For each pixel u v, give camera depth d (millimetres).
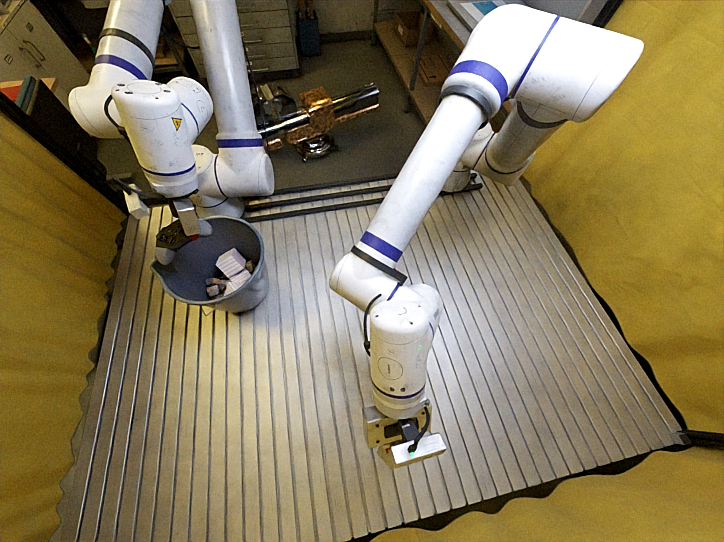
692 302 798
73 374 842
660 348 892
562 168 1119
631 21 819
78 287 907
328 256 1113
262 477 775
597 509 644
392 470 800
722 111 681
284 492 761
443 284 1068
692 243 770
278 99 1877
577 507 682
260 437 819
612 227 986
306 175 2260
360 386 891
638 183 883
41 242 807
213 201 1026
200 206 1044
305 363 920
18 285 729
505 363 946
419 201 532
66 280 871
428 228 1190
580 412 872
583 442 834
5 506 629
